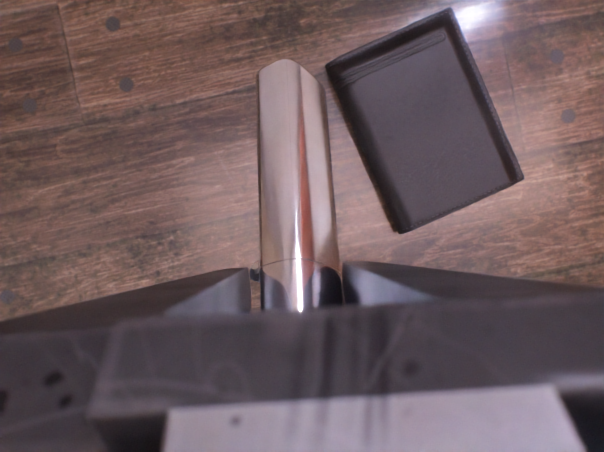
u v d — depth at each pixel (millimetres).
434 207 344
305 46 362
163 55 361
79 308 56
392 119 341
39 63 360
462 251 368
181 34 360
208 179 364
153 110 362
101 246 365
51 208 364
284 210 130
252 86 362
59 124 362
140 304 56
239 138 364
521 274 369
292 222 128
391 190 345
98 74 361
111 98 362
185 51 361
